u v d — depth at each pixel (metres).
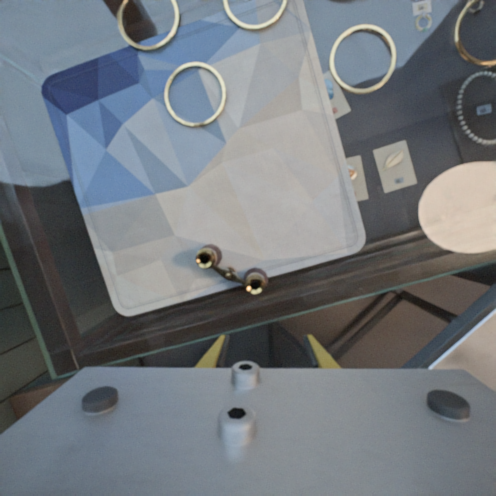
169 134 0.349
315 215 0.348
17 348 0.747
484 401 0.052
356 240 0.348
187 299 0.369
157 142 0.351
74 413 0.051
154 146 0.352
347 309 1.304
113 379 0.062
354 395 0.054
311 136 0.339
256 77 0.337
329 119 0.336
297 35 0.329
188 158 0.351
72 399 0.056
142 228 0.363
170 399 0.055
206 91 0.342
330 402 0.053
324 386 0.058
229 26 0.333
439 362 0.373
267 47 0.333
